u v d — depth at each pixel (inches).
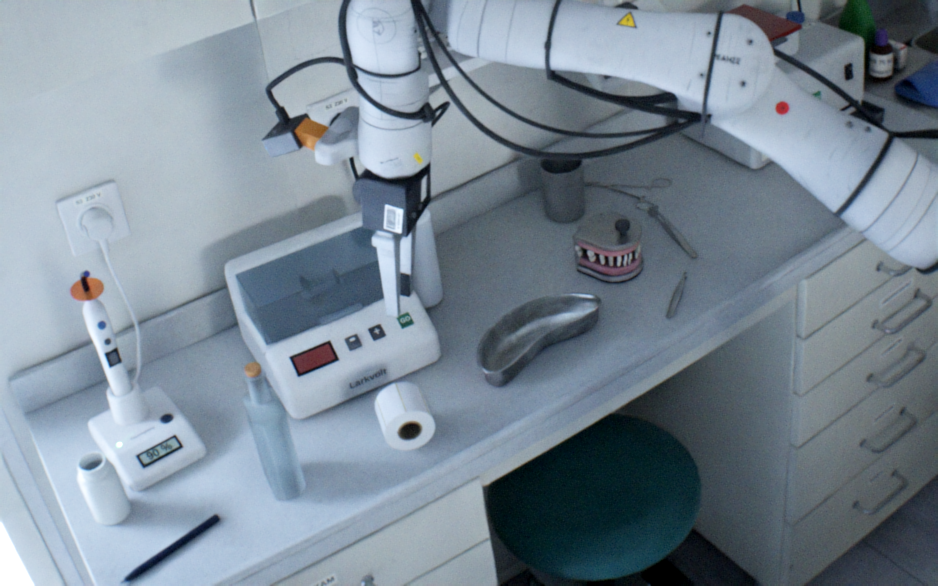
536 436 51.38
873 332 66.20
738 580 77.91
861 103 72.53
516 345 56.78
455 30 40.19
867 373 67.33
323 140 44.06
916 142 68.95
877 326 65.48
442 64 61.08
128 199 56.74
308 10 59.67
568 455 67.67
